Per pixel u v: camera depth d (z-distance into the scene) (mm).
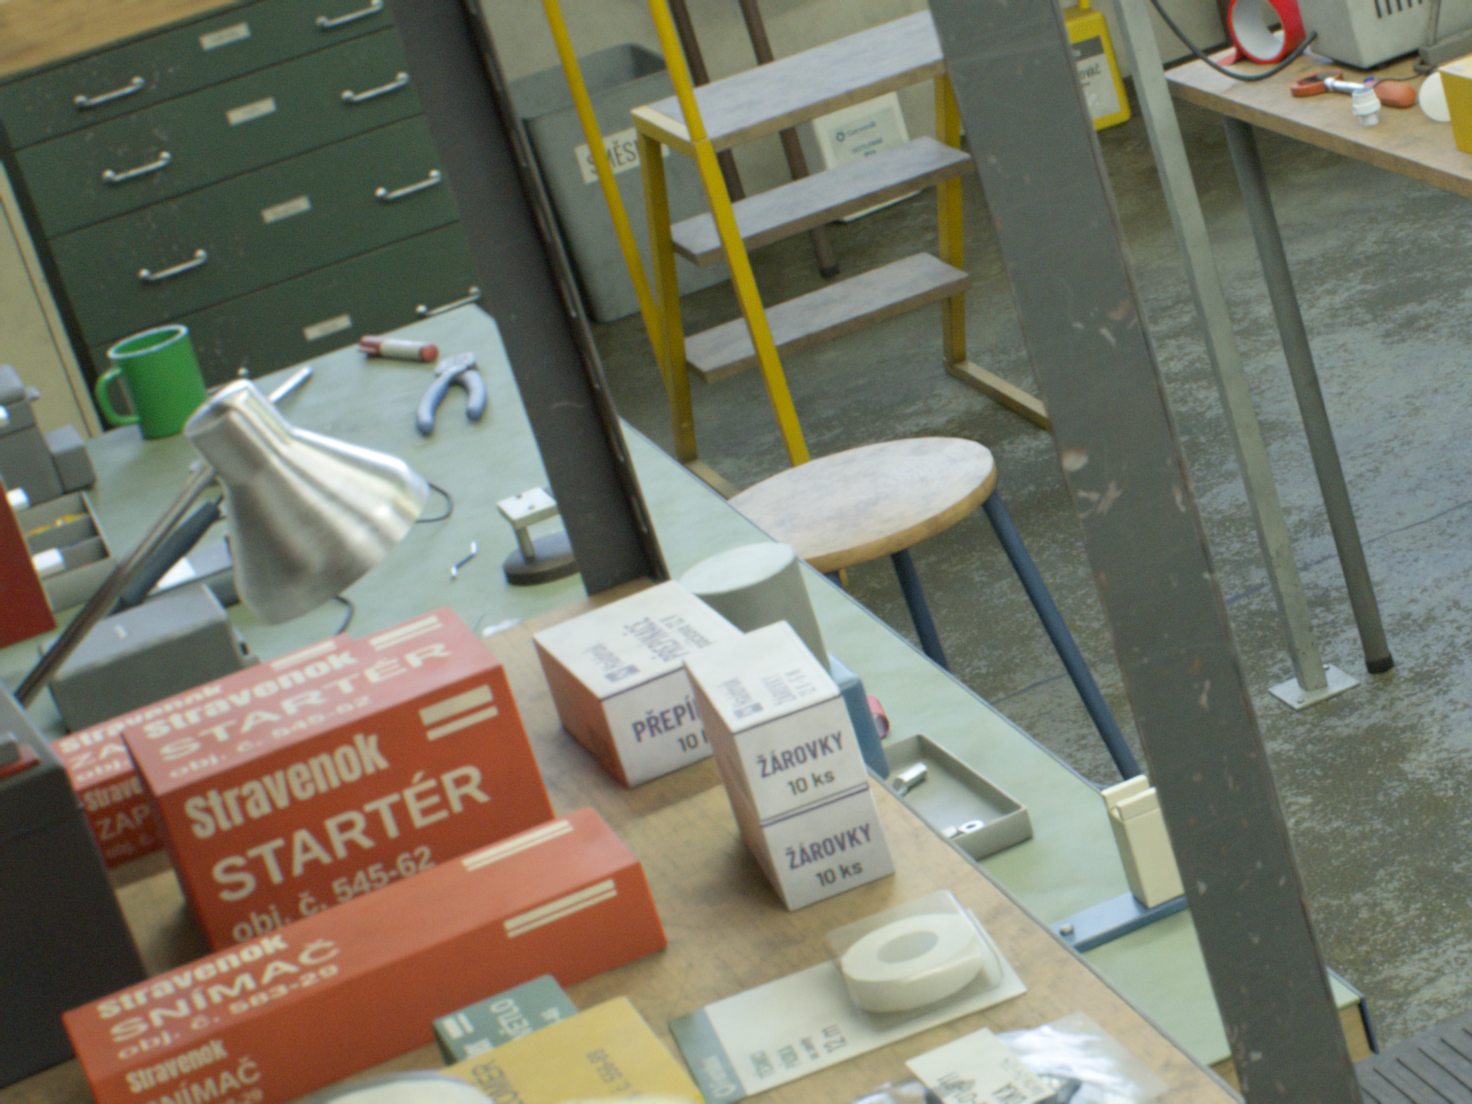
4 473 4042
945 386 6683
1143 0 4777
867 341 7042
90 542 3822
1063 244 1132
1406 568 5404
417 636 1742
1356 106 4399
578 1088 1266
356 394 4189
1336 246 6865
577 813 1631
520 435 3899
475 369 4143
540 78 7766
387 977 1540
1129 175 7633
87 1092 1592
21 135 6921
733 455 6624
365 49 7114
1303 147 7507
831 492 4350
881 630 3150
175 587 3603
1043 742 5160
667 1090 1249
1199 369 6427
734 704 1579
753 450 6621
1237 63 4816
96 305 7038
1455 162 4187
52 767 1596
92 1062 1520
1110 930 2528
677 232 6165
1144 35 4788
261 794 1656
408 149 7185
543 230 1939
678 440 6530
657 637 1781
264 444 2495
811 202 6130
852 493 4329
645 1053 1278
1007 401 6483
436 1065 1534
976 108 1112
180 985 1568
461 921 1557
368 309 7225
